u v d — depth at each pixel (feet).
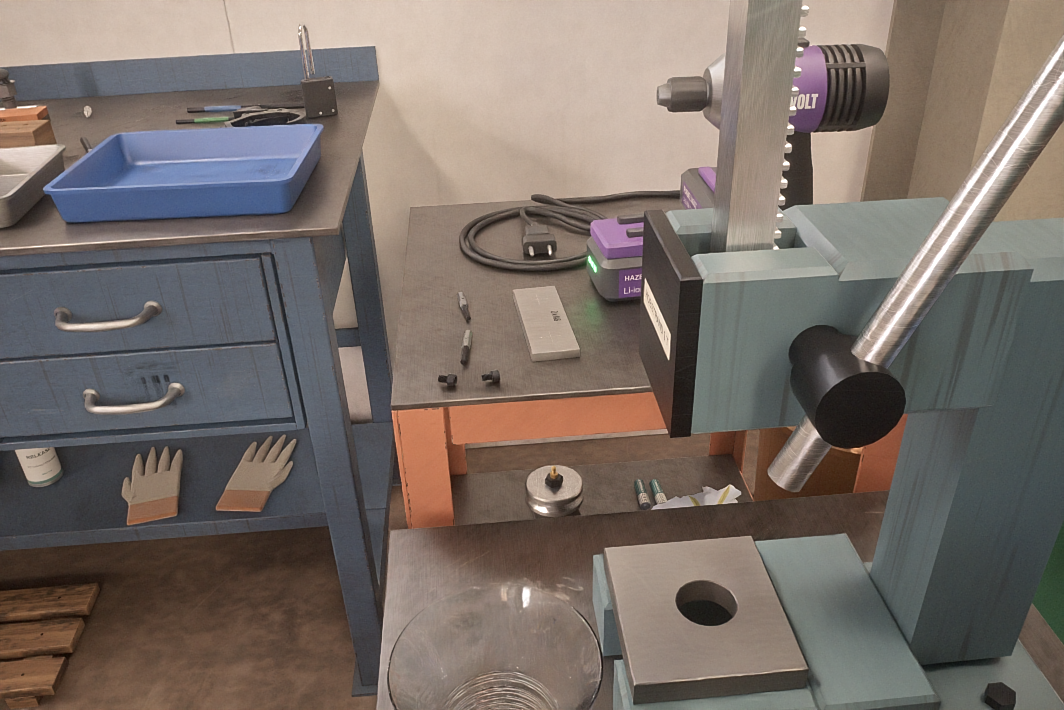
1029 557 1.616
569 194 5.653
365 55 5.080
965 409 1.402
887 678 1.643
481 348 2.427
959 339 1.306
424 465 2.306
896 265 1.245
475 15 5.036
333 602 5.346
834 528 2.236
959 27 5.052
